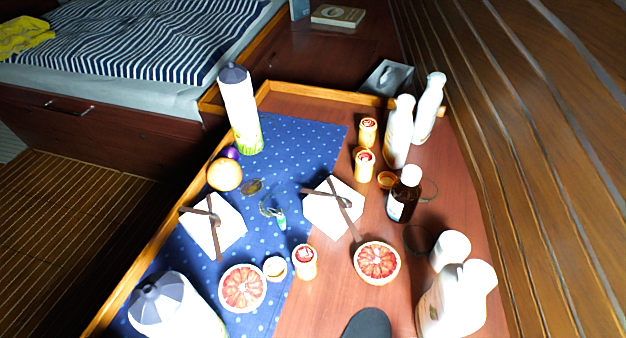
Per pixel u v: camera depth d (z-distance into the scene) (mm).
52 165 1865
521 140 470
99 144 1543
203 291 518
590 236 320
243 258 553
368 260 503
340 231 560
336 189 575
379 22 1484
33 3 2574
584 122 343
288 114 815
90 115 1363
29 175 1820
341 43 1370
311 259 486
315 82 1183
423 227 576
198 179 645
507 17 516
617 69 305
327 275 527
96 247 1485
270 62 1264
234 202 635
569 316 339
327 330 472
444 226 577
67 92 1338
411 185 509
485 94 595
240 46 1399
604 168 315
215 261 552
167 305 304
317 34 1436
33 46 1378
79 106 1337
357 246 559
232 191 654
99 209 1632
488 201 573
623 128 292
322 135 753
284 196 639
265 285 486
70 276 1395
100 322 474
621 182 289
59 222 1590
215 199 575
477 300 323
